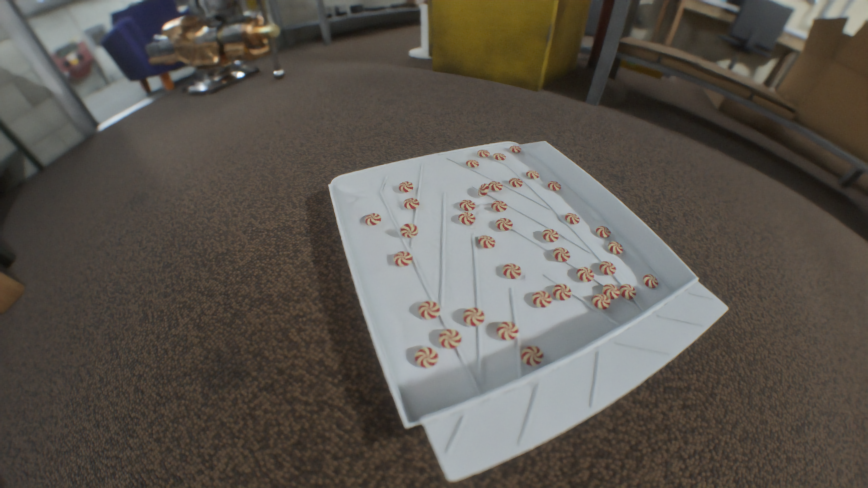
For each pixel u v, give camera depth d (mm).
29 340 263
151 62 1083
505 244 390
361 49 1405
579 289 339
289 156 572
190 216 458
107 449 188
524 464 215
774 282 321
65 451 170
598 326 304
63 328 289
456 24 775
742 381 232
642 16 2020
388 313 327
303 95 857
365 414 253
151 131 848
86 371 249
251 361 286
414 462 222
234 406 249
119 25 860
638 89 971
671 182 499
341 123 667
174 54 999
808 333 250
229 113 825
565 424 186
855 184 606
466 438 189
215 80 1076
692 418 218
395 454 227
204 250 400
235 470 204
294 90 913
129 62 1176
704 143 653
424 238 400
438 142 580
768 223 419
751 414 202
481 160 528
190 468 197
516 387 218
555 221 418
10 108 613
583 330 302
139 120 1020
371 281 356
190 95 1155
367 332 313
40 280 356
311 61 1278
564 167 468
